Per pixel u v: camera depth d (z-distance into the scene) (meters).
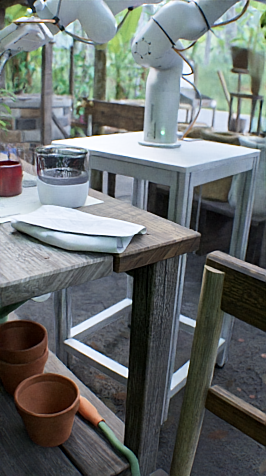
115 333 1.709
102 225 0.569
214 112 7.329
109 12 0.897
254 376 1.476
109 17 0.894
